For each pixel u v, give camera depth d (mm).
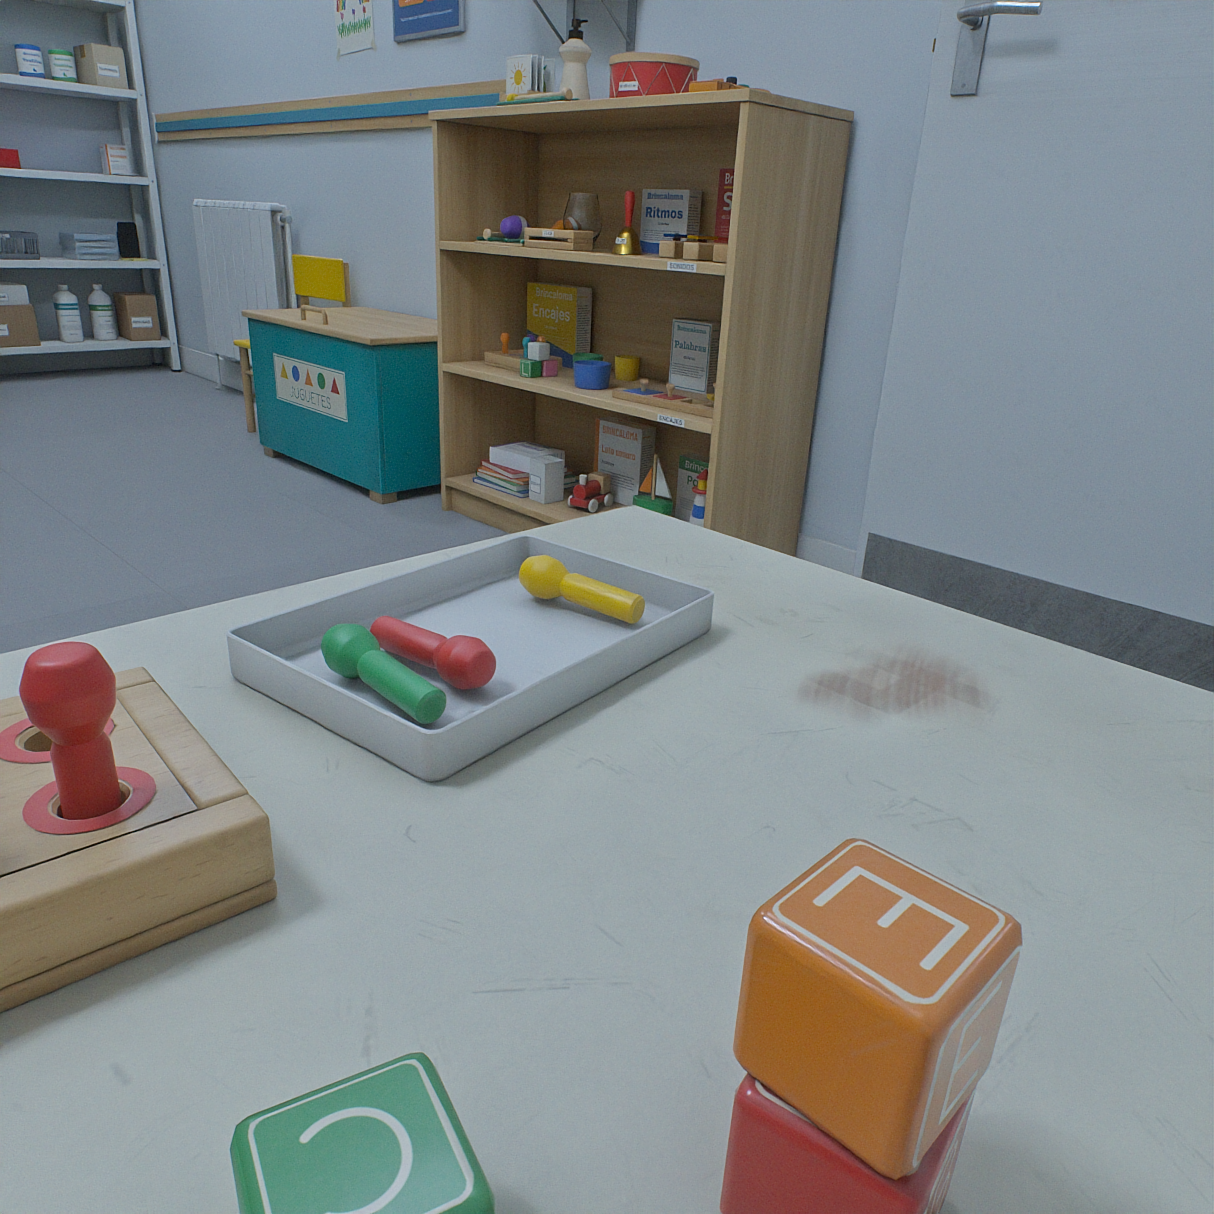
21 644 1600
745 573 552
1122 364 1401
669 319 2131
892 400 1667
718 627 476
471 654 379
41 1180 192
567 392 1991
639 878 290
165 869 246
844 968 156
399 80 2654
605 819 318
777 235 1670
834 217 1773
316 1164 158
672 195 1974
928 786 347
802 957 160
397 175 2768
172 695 383
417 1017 236
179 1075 217
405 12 2544
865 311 1808
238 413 3445
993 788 348
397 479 2461
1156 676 446
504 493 2292
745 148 1544
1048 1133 214
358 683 396
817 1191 170
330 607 433
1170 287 1335
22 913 225
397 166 2757
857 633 477
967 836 319
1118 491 1449
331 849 296
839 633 476
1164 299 1343
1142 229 1340
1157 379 1375
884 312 1781
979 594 1645
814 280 1789
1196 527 1388
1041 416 1500
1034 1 1309
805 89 1786
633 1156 204
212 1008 235
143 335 4081
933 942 161
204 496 2455
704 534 619
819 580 547
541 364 2146
